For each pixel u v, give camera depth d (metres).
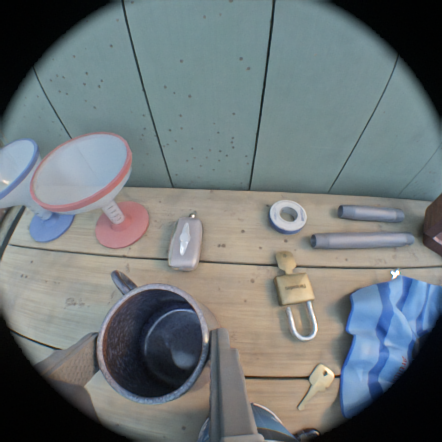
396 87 0.183
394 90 0.186
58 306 0.237
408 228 0.289
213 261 0.272
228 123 0.243
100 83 0.206
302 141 0.254
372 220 0.291
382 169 0.279
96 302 0.241
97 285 0.253
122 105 0.228
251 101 0.218
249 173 0.308
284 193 0.329
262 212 0.310
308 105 0.214
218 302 0.241
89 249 0.281
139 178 0.332
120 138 0.224
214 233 0.292
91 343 0.125
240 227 0.296
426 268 0.253
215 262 0.274
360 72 0.178
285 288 0.234
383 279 0.249
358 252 0.271
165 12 0.152
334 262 0.265
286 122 0.234
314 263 0.265
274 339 0.218
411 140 0.232
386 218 0.284
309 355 0.207
